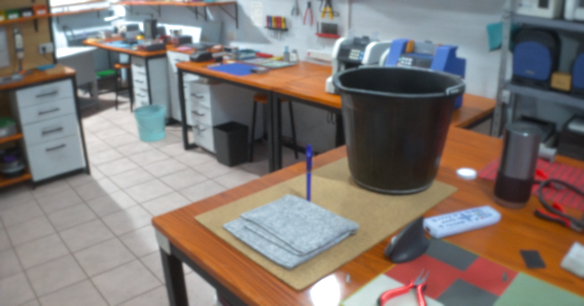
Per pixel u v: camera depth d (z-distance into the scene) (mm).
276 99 2843
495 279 761
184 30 4923
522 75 2044
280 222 955
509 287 736
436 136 1022
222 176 3431
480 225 926
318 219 963
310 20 3445
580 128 1884
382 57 2406
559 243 853
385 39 2971
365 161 1079
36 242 2527
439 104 980
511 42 2139
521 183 974
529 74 2015
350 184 1157
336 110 2480
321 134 3703
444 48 2061
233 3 4070
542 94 1975
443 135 1043
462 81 1079
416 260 837
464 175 1171
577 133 1912
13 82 2923
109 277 2238
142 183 3327
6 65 3270
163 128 4211
